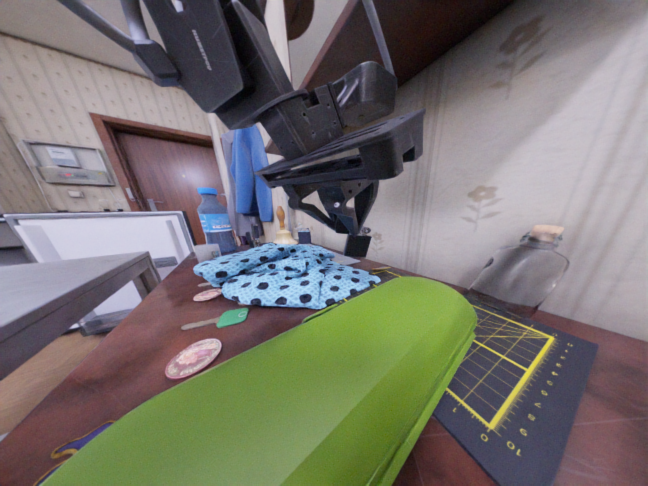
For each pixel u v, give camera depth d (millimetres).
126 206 1692
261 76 75
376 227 283
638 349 98
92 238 680
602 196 110
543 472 52
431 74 173
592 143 109
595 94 104
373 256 304
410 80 191
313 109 95
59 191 1450
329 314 94
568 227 123
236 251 414
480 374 84
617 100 99
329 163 119
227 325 131
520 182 138
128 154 1738
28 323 144
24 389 535
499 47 132
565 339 104
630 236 105
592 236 116
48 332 159
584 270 121
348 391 53
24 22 1119
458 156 169
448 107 167
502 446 58
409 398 56
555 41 112
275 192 745
